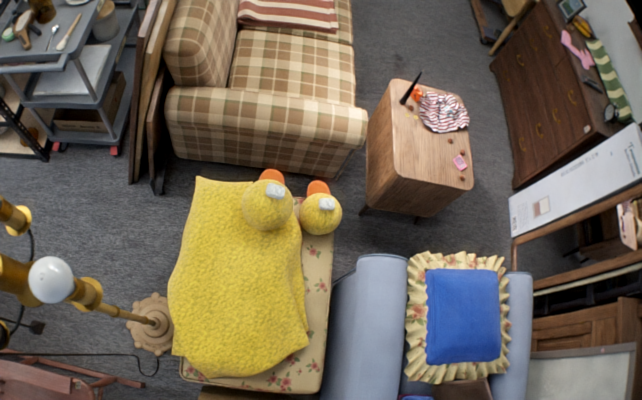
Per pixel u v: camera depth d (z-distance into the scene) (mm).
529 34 1788
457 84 2292
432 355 1184
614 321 1100
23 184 2047
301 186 2068
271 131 1576
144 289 1920
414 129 1534
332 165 1861
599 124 1286
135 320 1396
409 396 1219
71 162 2083
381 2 2464
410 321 1263
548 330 1595
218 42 1568
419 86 1594
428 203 1696
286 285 1427
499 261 1308
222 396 1527
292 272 1488
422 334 1231
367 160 1908
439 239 2012
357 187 2075
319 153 1762
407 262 1329
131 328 1851
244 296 1400
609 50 1405
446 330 1176
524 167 1976
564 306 1576
